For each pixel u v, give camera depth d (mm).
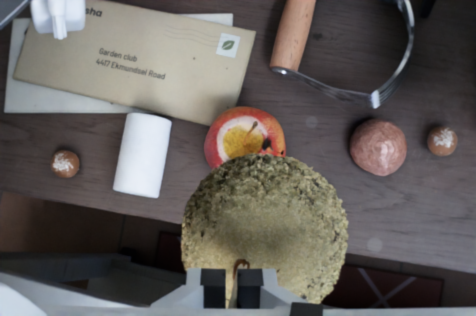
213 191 308
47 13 424
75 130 684
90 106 681
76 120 685
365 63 656
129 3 696
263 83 666
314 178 315
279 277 293
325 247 298
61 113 688
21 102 692
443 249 623
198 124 669
